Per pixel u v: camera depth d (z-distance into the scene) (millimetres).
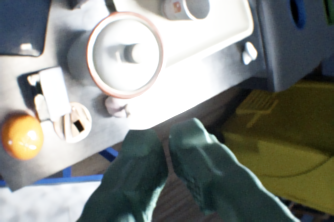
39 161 438
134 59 322
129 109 496
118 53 329
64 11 422
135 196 96
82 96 473
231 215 85
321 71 2216
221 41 642
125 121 537
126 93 362
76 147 480
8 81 384
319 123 1422
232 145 1857
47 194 490
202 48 613
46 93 320
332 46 1241
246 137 1660
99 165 1544
